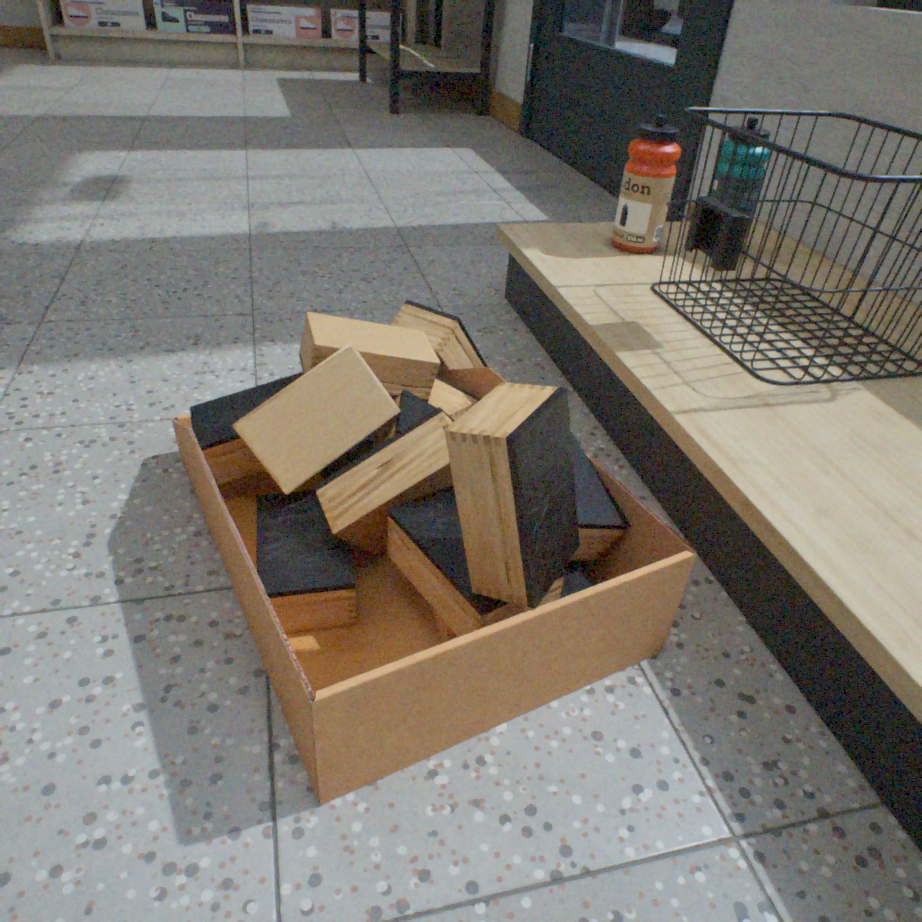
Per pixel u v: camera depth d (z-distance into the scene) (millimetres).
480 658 480
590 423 915
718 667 604
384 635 605
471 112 2713
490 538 477
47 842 455
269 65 3331
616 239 1107
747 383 770
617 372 809
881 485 628
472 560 497
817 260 1130
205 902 432
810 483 623
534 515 466
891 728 499
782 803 508
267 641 519
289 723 522
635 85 1679
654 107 1608
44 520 700
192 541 689
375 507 592
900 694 464
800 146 1188
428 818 483
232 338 1046
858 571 533
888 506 603
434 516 581
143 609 616
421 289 1245
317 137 2185
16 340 999
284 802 485
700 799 506
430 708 484
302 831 470
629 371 782
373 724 462
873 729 515
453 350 852
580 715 557
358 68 3425
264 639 531
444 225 1550
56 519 703
